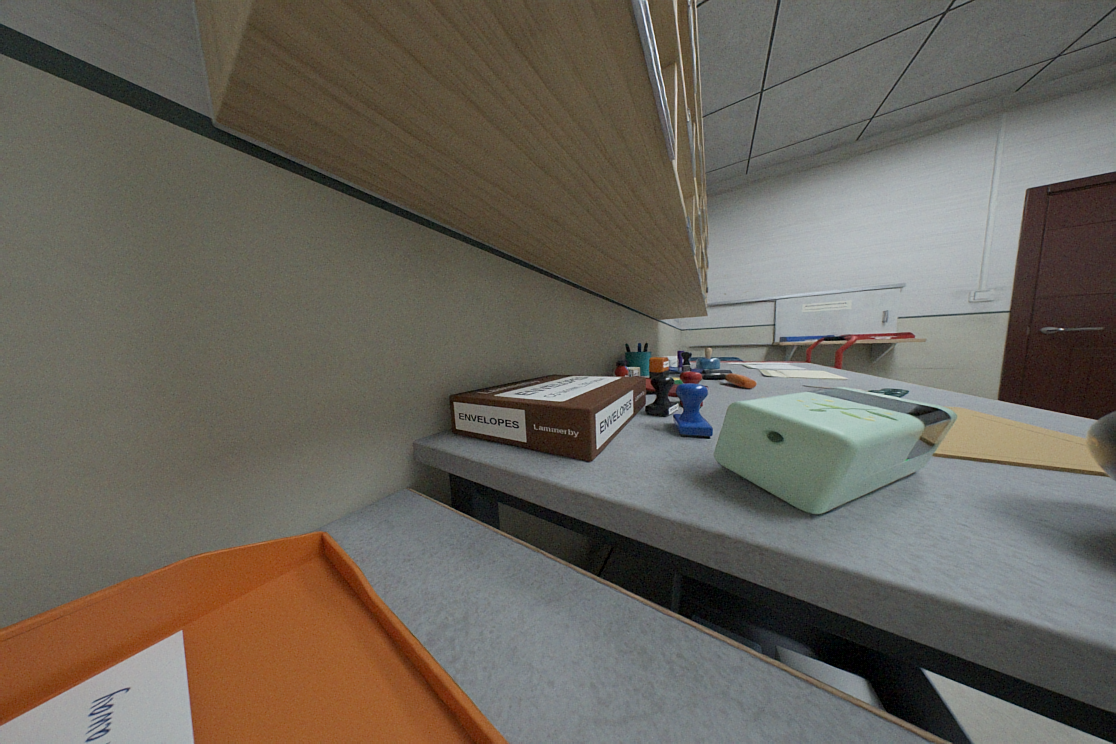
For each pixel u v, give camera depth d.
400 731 0.091
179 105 0.154
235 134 0.170
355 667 0.110
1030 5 1.068
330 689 0.103
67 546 0.129
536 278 0.465
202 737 0.091
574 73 0.138
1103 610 0.087
